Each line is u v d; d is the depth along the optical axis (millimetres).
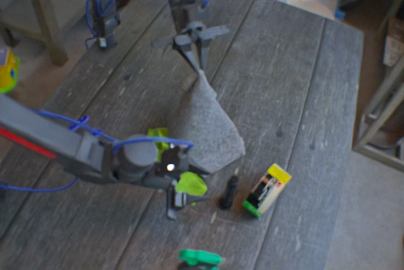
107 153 607
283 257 754
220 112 789
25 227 754
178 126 797
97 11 919
